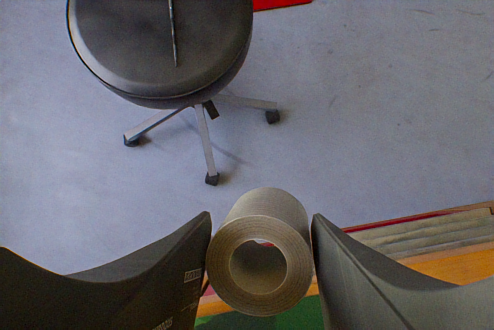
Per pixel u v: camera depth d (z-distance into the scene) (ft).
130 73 2.063
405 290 0.199
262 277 0.484
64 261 3.811
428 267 1.084
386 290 0.226
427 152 4.067
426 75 4.185
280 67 4.150
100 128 4.004
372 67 4.180
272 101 4.096
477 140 4.100
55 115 4.009
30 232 3.840
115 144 3.985
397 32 4.244
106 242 3.847
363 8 4.272
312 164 4.014
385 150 4.057
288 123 4.067
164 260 0.286
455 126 4.115
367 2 4.283
